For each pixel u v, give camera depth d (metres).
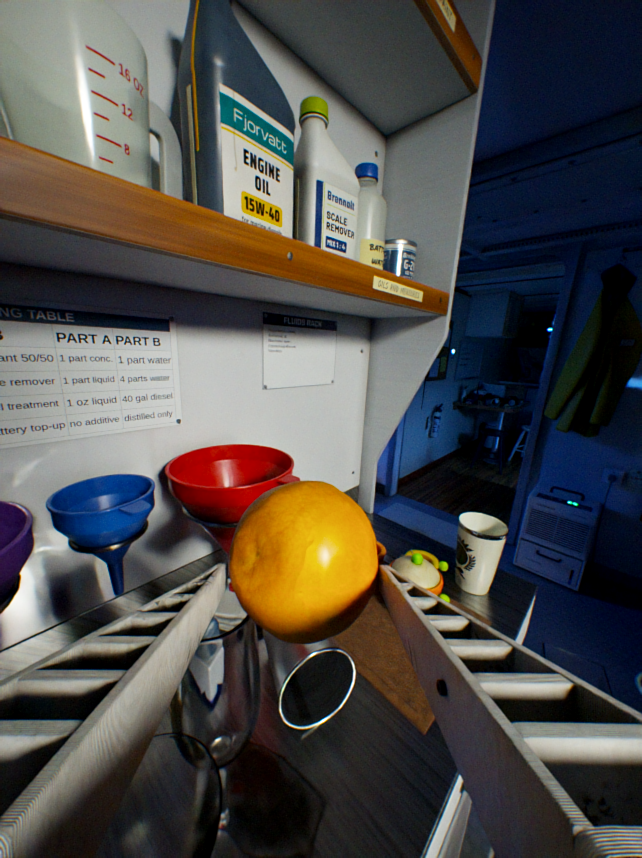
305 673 0.379
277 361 0.508
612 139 0.896
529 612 0.522
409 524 2.509
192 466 0.427
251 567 0.131
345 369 0.636
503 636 0.087
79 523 0.279
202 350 0.419
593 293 1.799
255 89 0.292
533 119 0.892
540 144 0.977
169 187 0.302
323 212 0.375
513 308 3.730
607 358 1.745
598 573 1.987
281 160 0.327
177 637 0.090
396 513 2.670
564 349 1.926
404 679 0.374
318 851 0.249
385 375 0.661
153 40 0.319
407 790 0.284
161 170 0.297
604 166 1.066
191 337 0.405
